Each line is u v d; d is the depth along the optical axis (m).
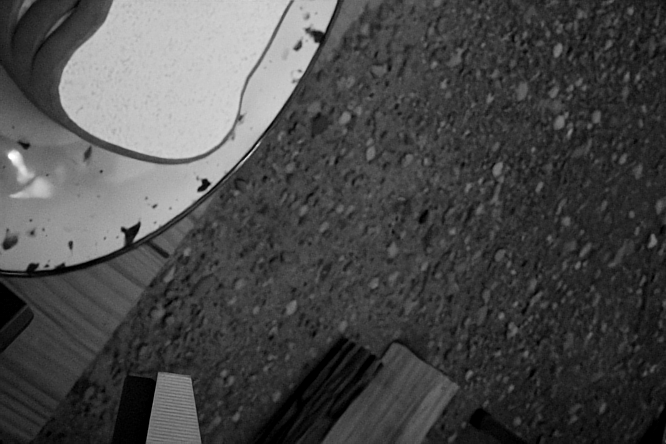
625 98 2.758
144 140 0.716
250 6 0.728
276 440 2.395
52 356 0.821
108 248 0.786
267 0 0.734
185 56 0.712
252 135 0.827
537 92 2.567
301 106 2.170
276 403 2.417
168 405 0.111
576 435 3.196
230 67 0.735
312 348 2.425
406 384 2.547
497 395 2.893
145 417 0.110
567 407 3.109
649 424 3.419
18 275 0.747
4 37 0.677
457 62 2.375
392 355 2.561
